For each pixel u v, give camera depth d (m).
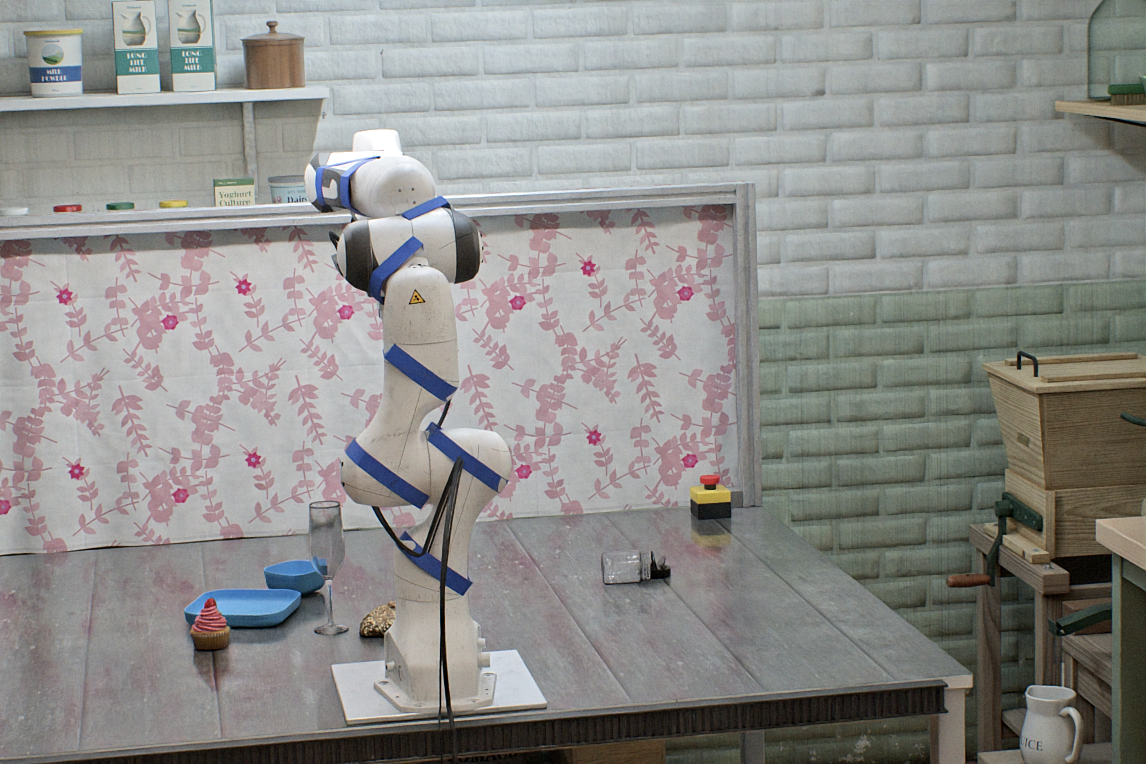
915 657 3.687
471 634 3.544
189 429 4.634
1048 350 5.554
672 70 5.323
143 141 5.172
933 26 5.397
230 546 4.612
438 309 3.475
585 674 3.656
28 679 3.735
